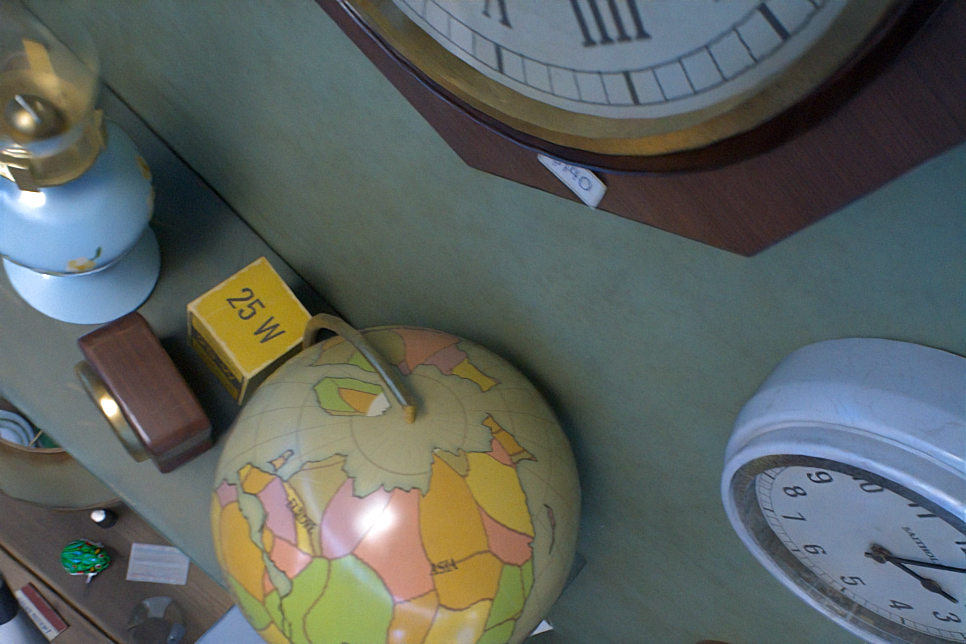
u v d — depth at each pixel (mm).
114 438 665
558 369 544
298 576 426
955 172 261
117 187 522
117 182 521
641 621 847
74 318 655
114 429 582
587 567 830
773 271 346
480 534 431
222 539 460
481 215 464
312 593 427
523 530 447
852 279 321
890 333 329
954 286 293
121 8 571
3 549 1196
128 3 558
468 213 472
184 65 573
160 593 1262
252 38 484
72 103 475
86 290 647
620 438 561
